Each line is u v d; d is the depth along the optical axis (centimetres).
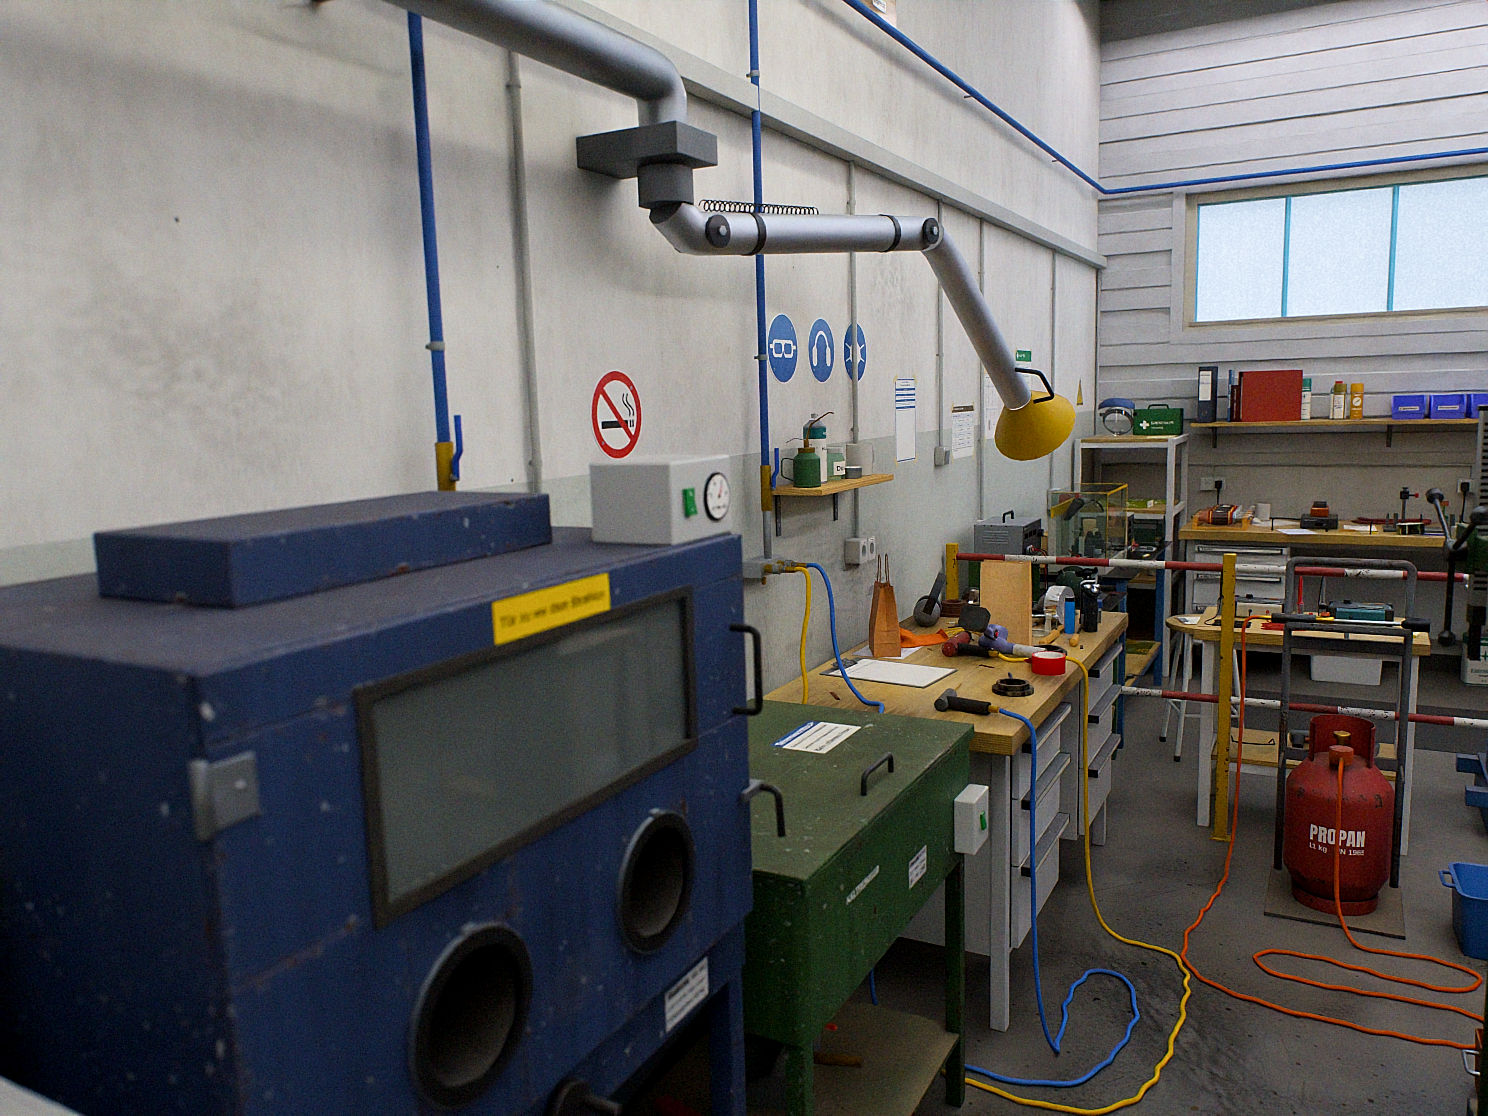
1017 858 283.2
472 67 197.2
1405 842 385.0
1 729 97.5
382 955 100.7
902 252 388.0
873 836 197.3
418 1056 104.1
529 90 211.0
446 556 133.3
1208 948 326.6
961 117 438.6
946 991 254.9
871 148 344.0
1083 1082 264.9
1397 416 595.8
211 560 108.5
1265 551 590.5
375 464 181.5
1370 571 369.5
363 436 179.0
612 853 132.4
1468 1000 295.3
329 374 172.5
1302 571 378.9
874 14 340.5
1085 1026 288.8
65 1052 100.1
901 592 401.8
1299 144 620.1
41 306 134.2
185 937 88.6
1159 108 651.4
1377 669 597.1
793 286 313.8
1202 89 639.3
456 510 134.5
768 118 286.5
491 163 202.6
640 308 247.0
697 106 264.4
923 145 401.9
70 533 138.4
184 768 85.5
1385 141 600.7
